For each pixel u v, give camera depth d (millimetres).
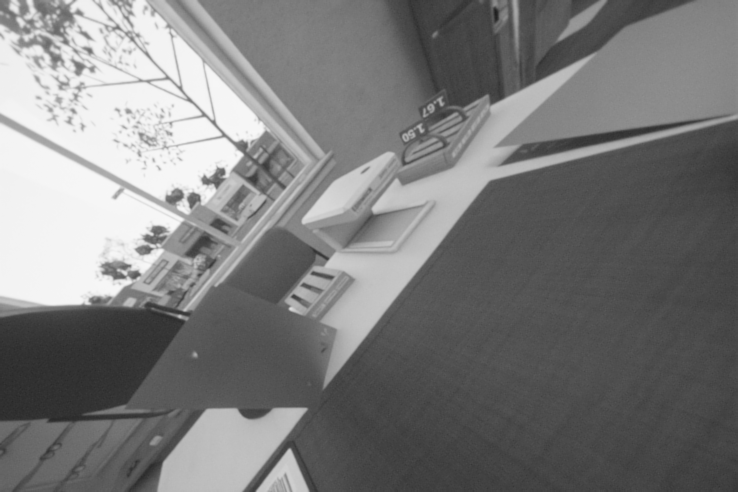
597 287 111
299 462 170
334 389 192
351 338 217
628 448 80
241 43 722
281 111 896
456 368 135
